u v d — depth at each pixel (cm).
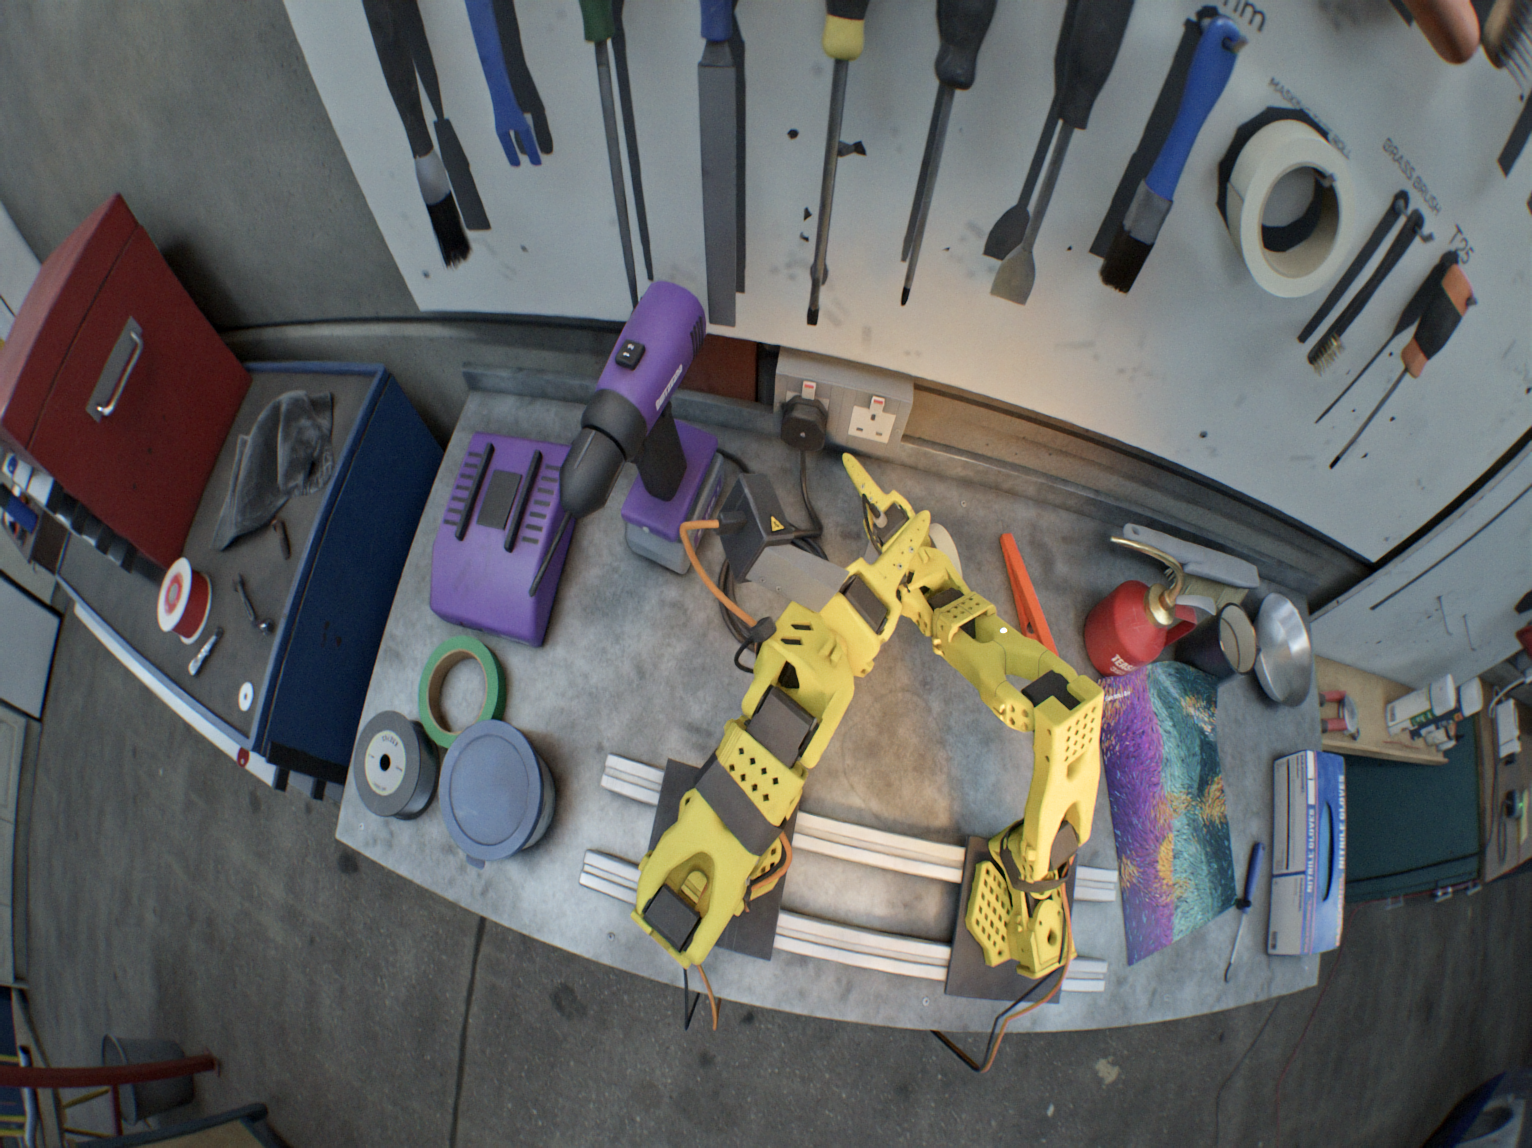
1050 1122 110.3
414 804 51.4
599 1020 121.2
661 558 60.7
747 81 31.5
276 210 44.9
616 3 27.3
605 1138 110.4
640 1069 117.4
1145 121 25.3
